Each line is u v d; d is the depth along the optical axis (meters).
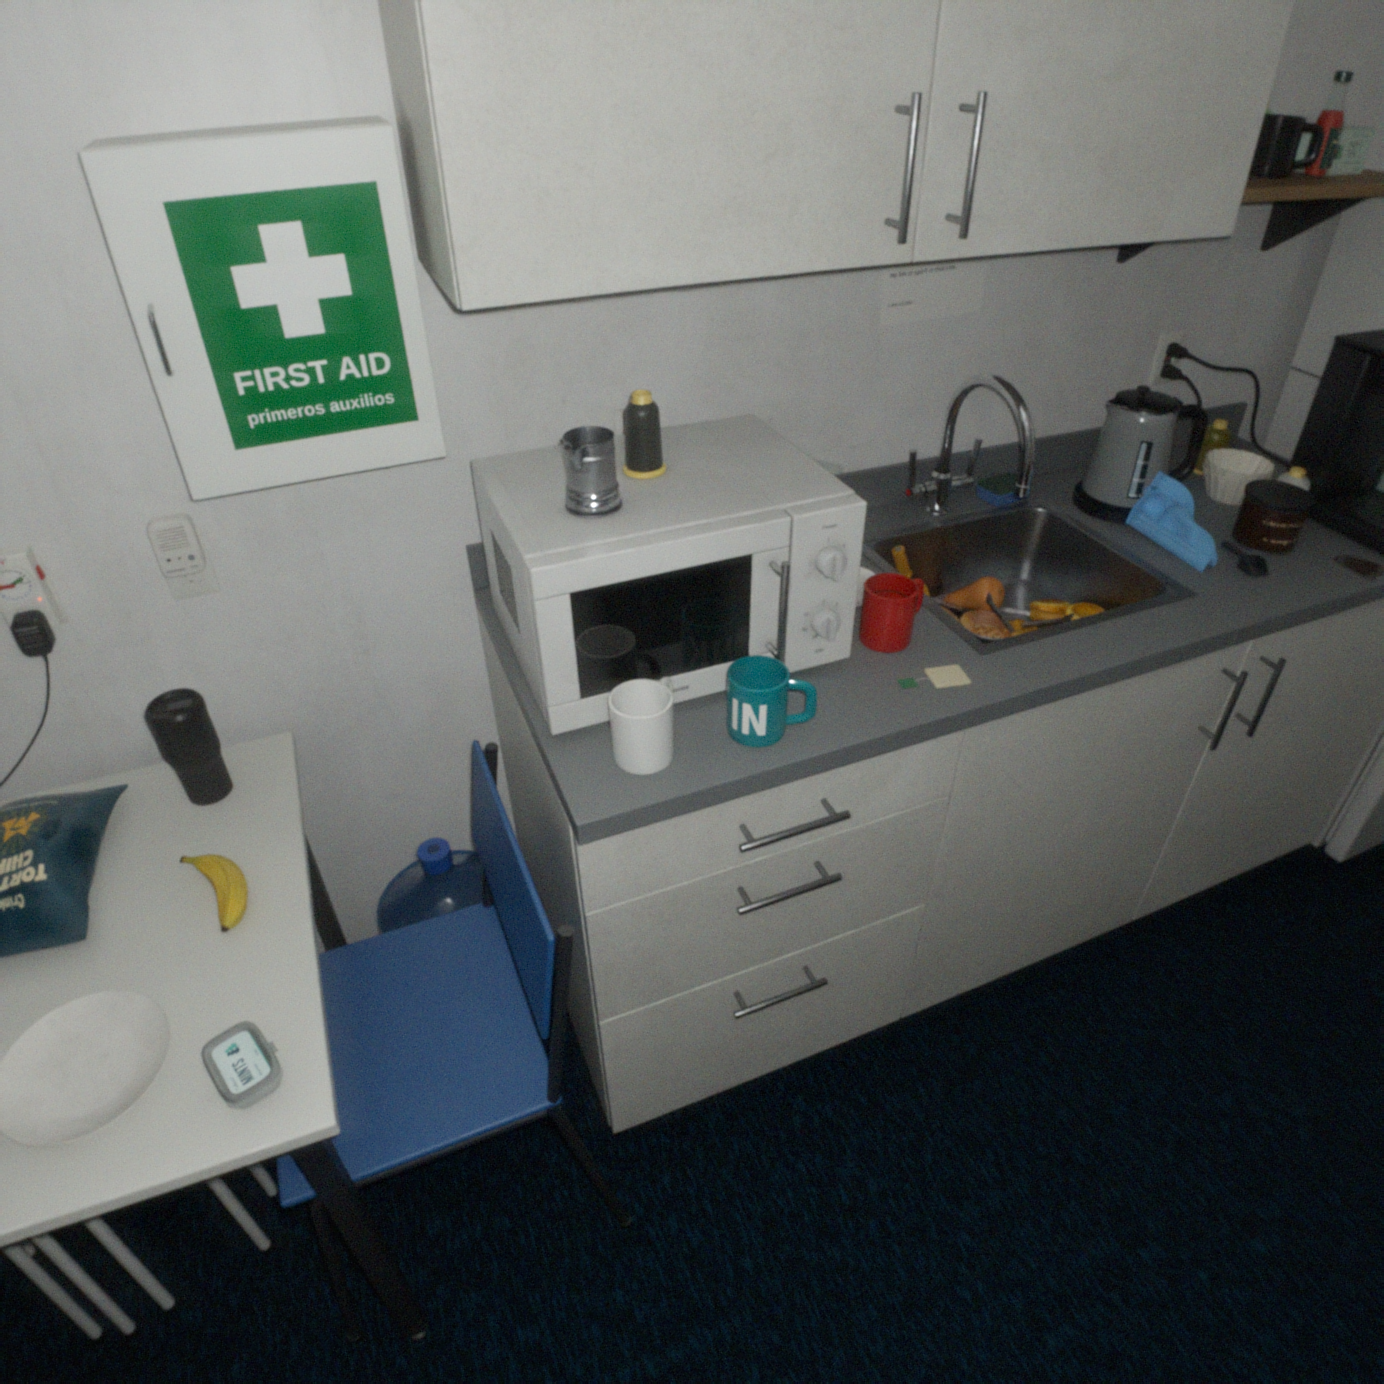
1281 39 1.222
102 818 1.312
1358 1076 1.777
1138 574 1.615
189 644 1.439
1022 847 1.611
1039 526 1.810
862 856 1.431
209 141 0.983
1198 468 1.929
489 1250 1.551
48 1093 1.003
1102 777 1.587
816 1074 1.816
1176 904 2.145
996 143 1.152
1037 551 1.833
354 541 1.454
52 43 0.980
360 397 1.202
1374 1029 1.861
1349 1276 1.481
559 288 1.048
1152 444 1.666
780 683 1.237
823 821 1.274
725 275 1.115
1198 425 1.708
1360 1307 1.441
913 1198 1.617
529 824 1.631
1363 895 2.152
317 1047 1.060
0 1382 1.365
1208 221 1.351
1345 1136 1.679
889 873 1.488
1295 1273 1.490
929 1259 1.533
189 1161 0.948
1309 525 1.744
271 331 1.116
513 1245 1.558
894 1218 1.589
